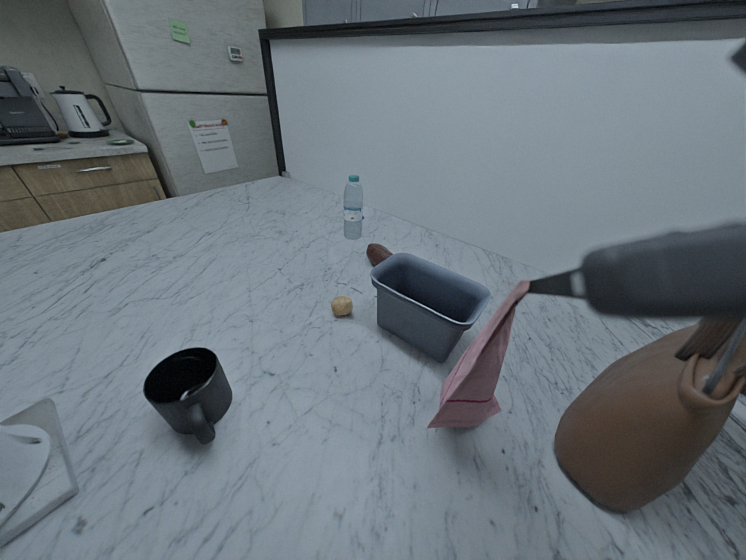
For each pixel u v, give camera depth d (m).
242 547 0.298
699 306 0.100
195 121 1.488
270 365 0.486
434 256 0.839
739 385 0.263
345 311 0.580
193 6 1.294
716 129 0.504
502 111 0.701
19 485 0.308
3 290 0.602
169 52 1.298
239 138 1.696
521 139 0.701
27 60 1.448
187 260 0.739
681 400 0.265
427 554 0.302
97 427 0.387
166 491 0.333
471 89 0.724
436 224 0.972
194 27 1.327
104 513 0.314
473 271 0.783
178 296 0.620
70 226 0.851
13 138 1.300
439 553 0.304
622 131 0.581
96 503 0.321
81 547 0.292
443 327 0.450
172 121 1.414
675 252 0.103
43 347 0.489
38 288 0.613
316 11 1.017
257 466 0.360
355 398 0.445
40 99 1.530
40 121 1.441
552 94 0.626
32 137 1.341
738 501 0.363
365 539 0.309
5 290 0.602
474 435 0.409
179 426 0.368
